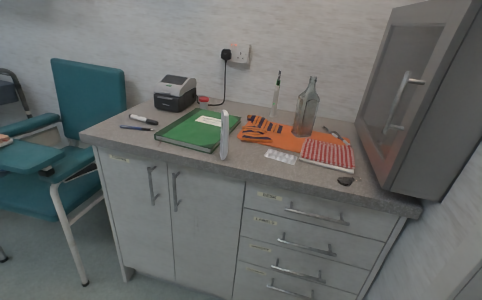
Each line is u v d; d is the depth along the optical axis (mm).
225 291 1092
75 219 1090
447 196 582
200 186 846
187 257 1048
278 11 1044
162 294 1242
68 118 1410
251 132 906
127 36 1263
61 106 1393
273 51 1122
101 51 1338
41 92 1574
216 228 922
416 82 518
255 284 1017
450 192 575
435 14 536
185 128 878
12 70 1549
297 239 847
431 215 626
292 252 881
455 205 552
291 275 939
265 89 1210
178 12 1147
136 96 1413
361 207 727
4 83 1478
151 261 1129
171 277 1148
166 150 772
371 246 782
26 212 1045
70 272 1302
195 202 887
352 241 792
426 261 612
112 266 1348
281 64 1139
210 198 860
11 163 847
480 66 465
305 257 876
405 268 694
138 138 823
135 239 1082
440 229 584
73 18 1292
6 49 1487
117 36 1276
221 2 1083
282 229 843
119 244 1130
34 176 1224
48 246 1423
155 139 825
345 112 1165
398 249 748
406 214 656
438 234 588
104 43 1312
